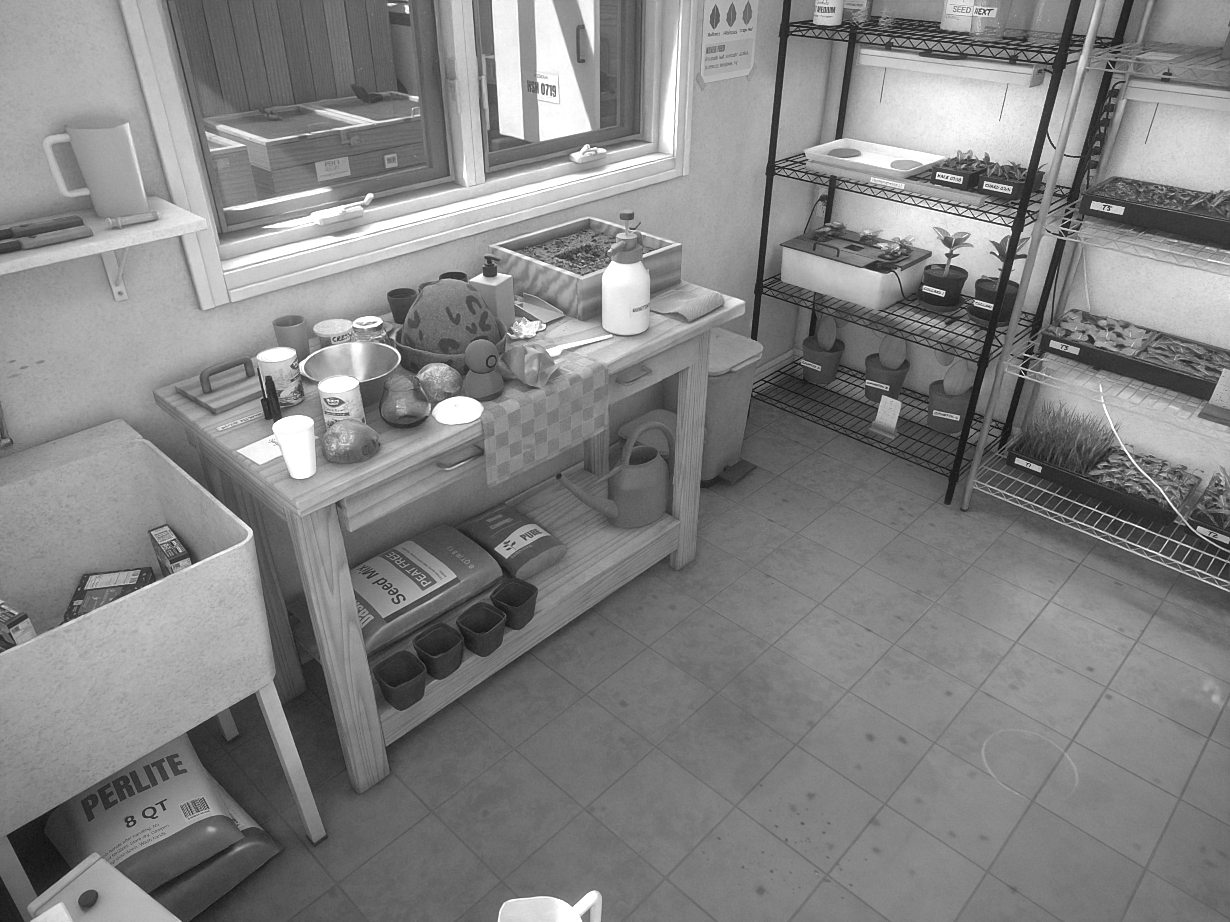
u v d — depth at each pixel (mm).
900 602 2677
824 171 2969
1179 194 2579
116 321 1798
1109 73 2647
